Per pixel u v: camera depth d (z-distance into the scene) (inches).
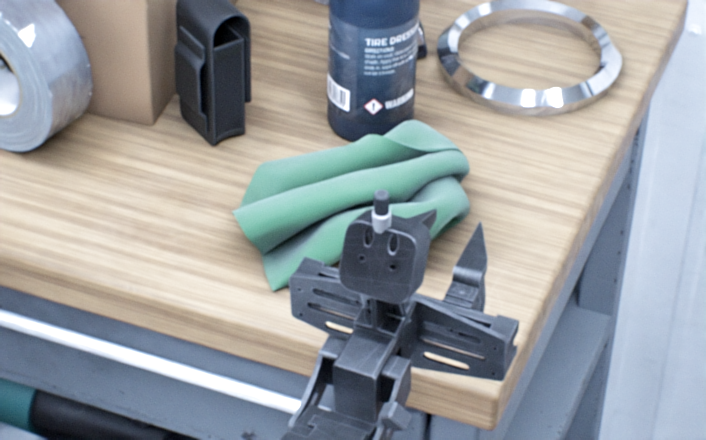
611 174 63.47
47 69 58.96
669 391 85.20
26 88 59.72
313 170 58.91
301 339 55.65
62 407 68.63
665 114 76.28
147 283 57.32
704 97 75.08
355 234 44.13
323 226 57.13
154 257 58.27
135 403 62.02
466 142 63.30
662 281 81.60
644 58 67.47
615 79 65.77
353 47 60.54
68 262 57.98
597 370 81.37
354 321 45.69
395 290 44.19
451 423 57.05
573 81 66.24
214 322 56.51
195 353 59.39
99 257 58.20
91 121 63.63
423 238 44.08
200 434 61.99
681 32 70.95
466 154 62.79
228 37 61.35
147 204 60.27
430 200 57.21
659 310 82.65
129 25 61.05
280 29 68.27
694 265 80.28
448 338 46.85
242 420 60.50
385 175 57.16
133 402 62.03
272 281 57.27
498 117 64.45
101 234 59.06
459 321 46.24
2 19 58.50
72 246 58.57
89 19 61.41
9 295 61.09
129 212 59.94
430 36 68.19
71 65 59.75
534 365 64.66
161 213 59.94
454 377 54.52
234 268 57.97
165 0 62.00
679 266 80.74
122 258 58.19
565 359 77.07
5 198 60.31
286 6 69.46
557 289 58.96
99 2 60.84
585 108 65.00
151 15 61.03
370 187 56.92
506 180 61.76
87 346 58.46
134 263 58.03
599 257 77.50
